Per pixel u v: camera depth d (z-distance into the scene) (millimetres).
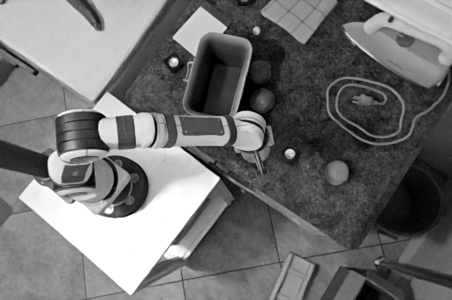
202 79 1044
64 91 2162
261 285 1882
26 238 2030
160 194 1146
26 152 848
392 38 1027
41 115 2147
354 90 1088
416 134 1051
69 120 574
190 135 645
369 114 1072
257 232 1928
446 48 951
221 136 677
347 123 1073
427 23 560
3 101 2183
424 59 1009
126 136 593
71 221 1155
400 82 1080
